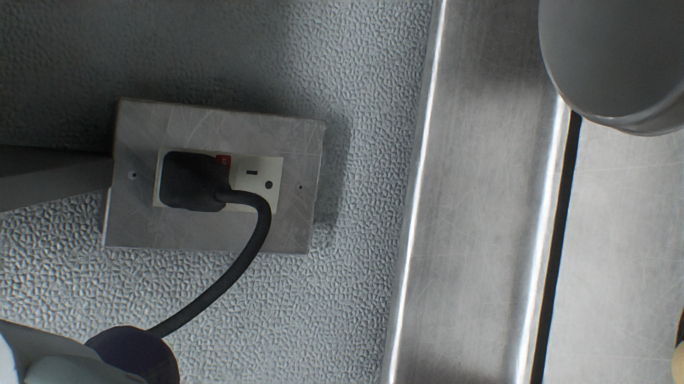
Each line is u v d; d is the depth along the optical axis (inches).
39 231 25.50
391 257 30.44
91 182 23.71
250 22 27.39
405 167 30.26
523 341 31.36
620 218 28.88
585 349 29.60
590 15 26.22
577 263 30.04
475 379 30.85
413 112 30.14
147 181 25.41
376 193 29.91
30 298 25.61
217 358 28.22
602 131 29.61
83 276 26.17
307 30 28.20
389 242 30.34
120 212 25.20
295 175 27.30
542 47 27.50
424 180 29.08
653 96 24.47
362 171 29.59
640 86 24.80
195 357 27.91
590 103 26.03
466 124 29.49
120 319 26.78
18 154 23.13
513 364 31.42
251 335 28.62
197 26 26.71
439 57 28.81
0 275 25.20
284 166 27.11
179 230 25.97
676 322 27.18
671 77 24.09
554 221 30.87
